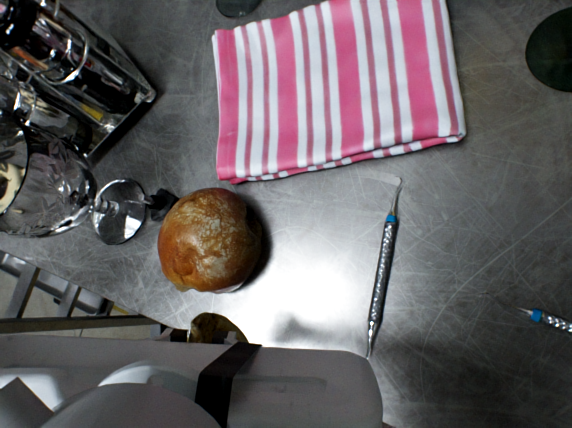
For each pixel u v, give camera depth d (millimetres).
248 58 408
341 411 156
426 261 323
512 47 334
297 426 150
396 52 358
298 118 379
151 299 409
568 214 295
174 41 472
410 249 330
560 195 300
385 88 354
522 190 310
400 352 316
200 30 461
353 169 362
